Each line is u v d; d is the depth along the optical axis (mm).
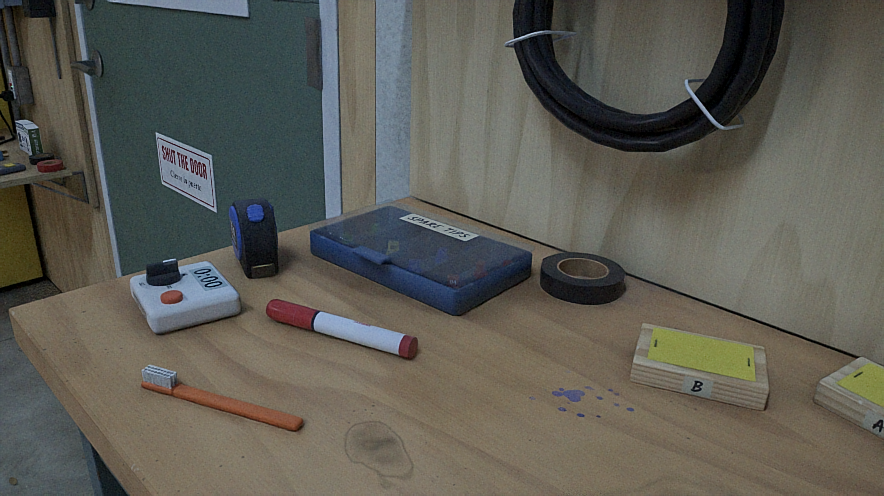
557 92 597
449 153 812
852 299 528
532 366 513
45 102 1965
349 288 627
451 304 578
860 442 435
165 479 386
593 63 642
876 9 465
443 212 830
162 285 568
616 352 535
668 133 548
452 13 751
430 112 816
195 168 1368
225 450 412
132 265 1816
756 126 548
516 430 440
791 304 565
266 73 1092
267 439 423
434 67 792
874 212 501
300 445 419
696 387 476
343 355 519
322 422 441
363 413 452
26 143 1927
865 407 443
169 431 426
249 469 397
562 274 625
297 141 1078
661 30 585
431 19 776
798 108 521
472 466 407
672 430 444
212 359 507
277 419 433
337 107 974
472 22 734
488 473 401
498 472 402
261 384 479
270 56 1071
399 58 859
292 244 720
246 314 574
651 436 438
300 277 645
